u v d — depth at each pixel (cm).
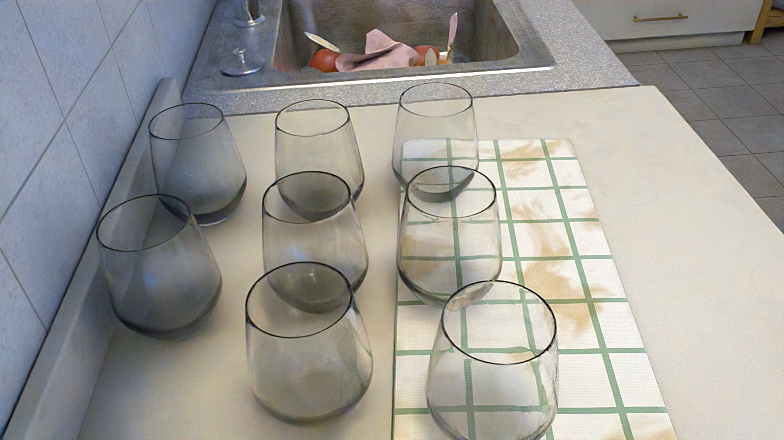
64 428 45.1
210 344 53.5
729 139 237.9
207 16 109.9
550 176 69.6
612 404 47.0
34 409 42.0
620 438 44.9
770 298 54.9
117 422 48.0
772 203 207.5
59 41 53.8
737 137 238.7
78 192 55.2
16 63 46.7
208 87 89.4
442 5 129.5
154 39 79.6
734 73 278.2
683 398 47.6
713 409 46.7
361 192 69.3
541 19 104.2
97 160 59.7
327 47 123.8
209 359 52.3
